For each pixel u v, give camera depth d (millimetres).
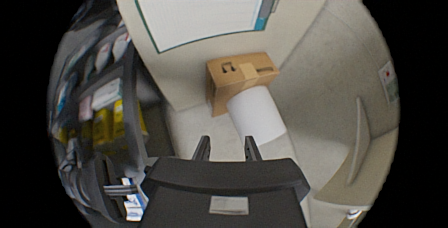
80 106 274
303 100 536
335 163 373
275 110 446
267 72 400
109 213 65
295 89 569
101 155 122
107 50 401
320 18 257
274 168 66
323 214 386
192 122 688
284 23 305
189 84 484
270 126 409
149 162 269
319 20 267
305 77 477
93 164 92
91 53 361
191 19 218
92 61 372
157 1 139
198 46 315
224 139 679
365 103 202
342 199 110
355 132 262
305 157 600
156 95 591
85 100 286
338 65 285
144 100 578
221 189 55
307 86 483
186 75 422
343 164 229
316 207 475
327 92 380
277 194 50
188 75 426
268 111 427
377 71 113
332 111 376
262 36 353
